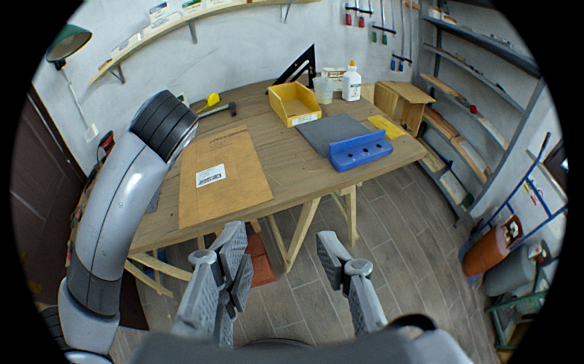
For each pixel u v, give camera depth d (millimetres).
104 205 90
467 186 1072
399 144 465
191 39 530
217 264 83
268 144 493
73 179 529
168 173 469
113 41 266
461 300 650
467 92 712
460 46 488
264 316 885
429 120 1083
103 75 341
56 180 330
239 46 660
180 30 459
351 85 570
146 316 789
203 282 62
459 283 748
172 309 873
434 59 864
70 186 484
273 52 742
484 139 725
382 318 51
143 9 236
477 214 964
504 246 401
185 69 642
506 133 452
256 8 509
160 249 1161
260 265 926
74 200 516
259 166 441
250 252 973
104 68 281
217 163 462
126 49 296
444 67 812
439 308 696
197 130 588
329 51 806
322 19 631
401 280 915
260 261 939
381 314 53
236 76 785
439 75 927
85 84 305
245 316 885
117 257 97
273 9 535
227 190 405
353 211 718
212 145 513
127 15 205
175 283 1001
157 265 583
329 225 1216
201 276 65
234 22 544
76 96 299
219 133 547
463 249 899
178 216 377
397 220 1176
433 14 394
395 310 799
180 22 347
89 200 83
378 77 1006
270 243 1173
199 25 485
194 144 530
